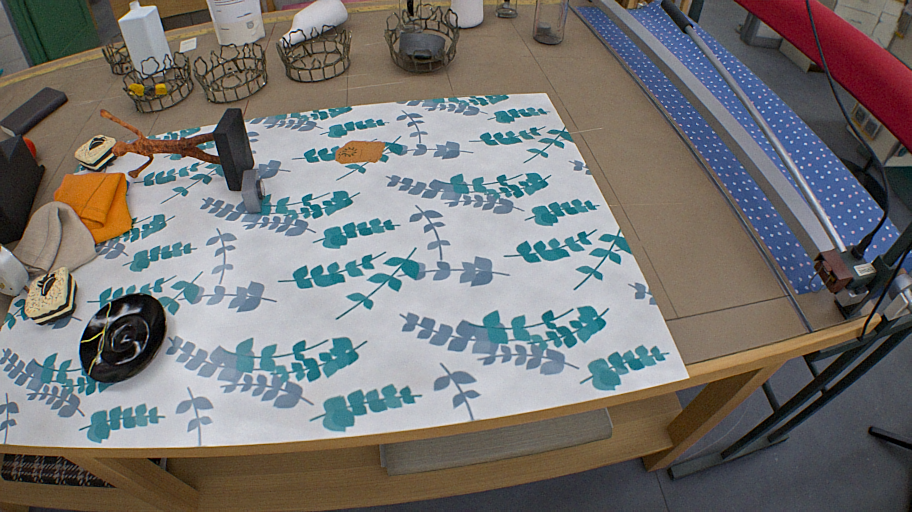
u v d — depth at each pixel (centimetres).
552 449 115.8
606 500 129.3
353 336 62.0
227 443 51.3
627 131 94.6
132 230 73.3
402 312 64.7
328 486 110.5
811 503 123.1
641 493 130.3
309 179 81.9
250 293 65.8
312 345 60.8
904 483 122.2
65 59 124.5
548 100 100.7
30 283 64.7
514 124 94.1
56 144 91.4
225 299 64.9
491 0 140.7
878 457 130.4
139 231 73.1
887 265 56.0
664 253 73.0
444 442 114.8
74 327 60.0
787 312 65.6
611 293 67.5
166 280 66.6
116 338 58.3
